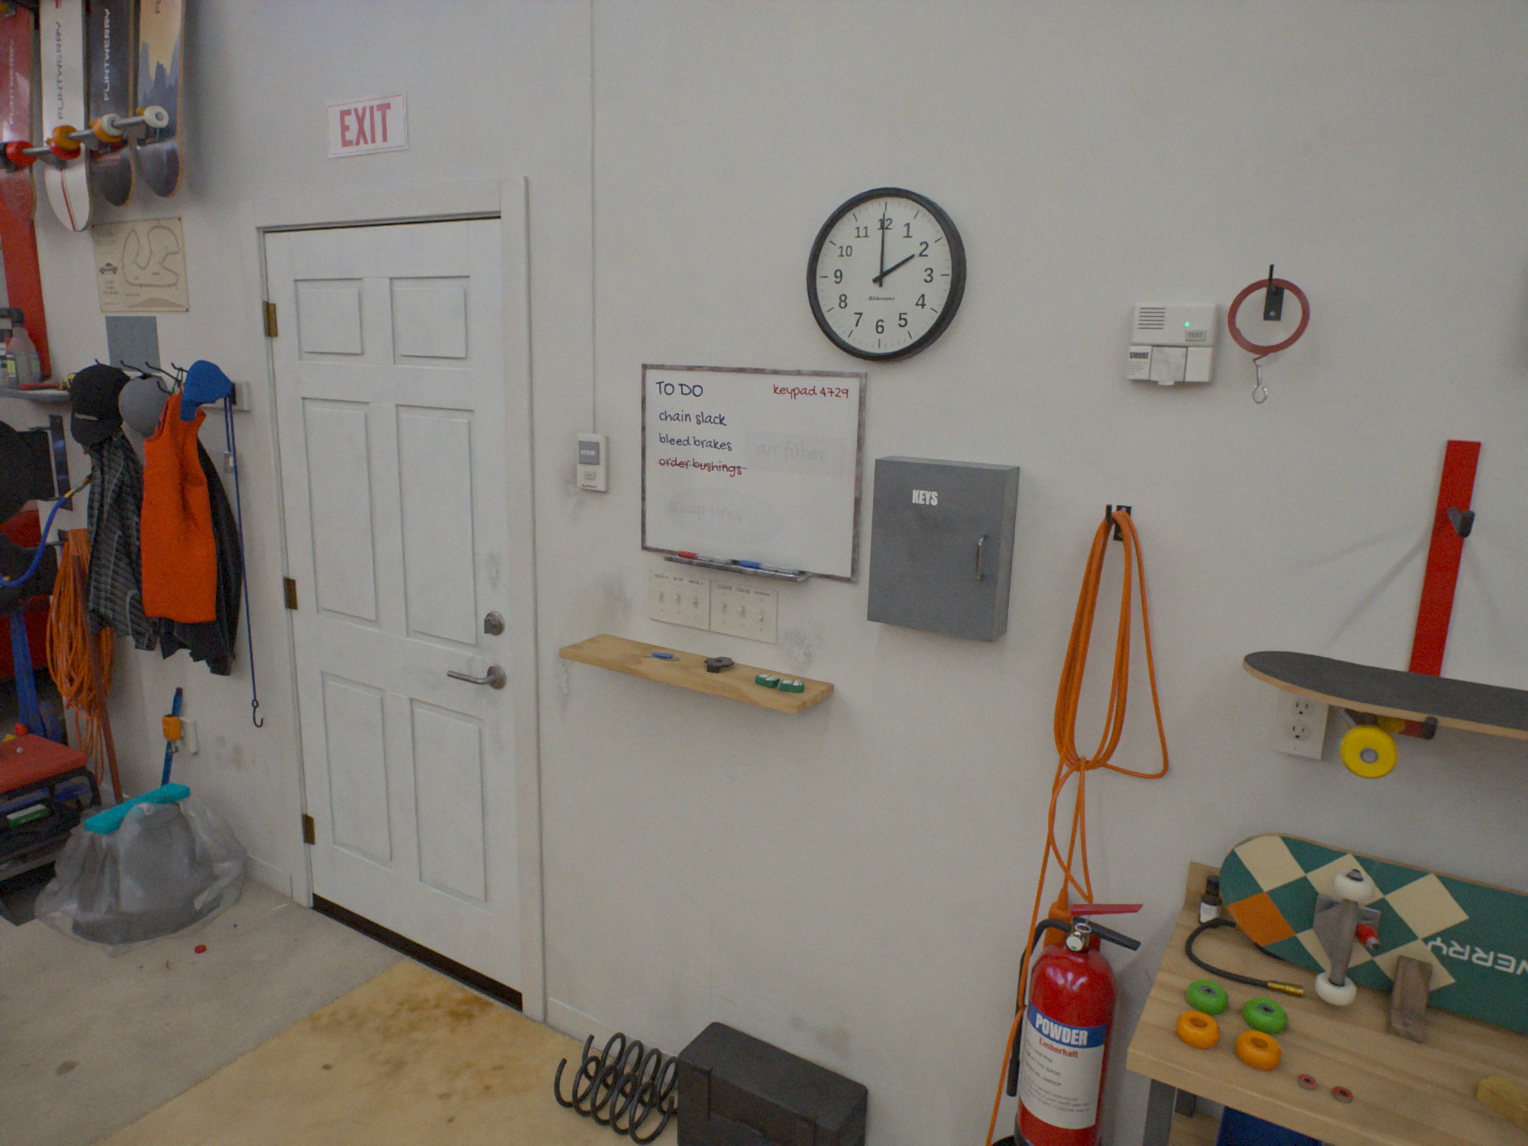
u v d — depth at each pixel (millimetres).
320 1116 2313
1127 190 1587
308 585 2905
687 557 2122
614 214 2114
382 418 2613
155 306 3072
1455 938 1381
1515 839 1459
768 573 1989
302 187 2622
